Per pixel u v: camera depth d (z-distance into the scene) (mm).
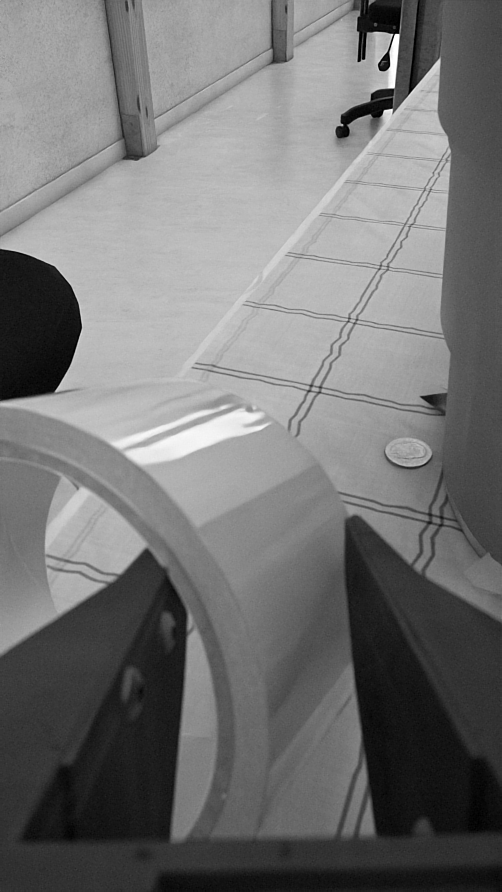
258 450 135
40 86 2464
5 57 2286
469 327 245
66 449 114
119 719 81
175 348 1868
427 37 1115
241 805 111
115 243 2368
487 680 76
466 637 85
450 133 220
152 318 1989
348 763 235
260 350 426
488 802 64
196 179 2806
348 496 330
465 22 196
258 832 115
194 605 109
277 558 118
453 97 214
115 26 2731
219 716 110
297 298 474
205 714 249
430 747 78
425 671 79
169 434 122
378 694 104
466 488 292
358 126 3283
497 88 186
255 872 52
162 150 3078
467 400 274
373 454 352
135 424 120
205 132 3258
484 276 226
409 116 778
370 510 323
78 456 113
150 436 118
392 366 411
